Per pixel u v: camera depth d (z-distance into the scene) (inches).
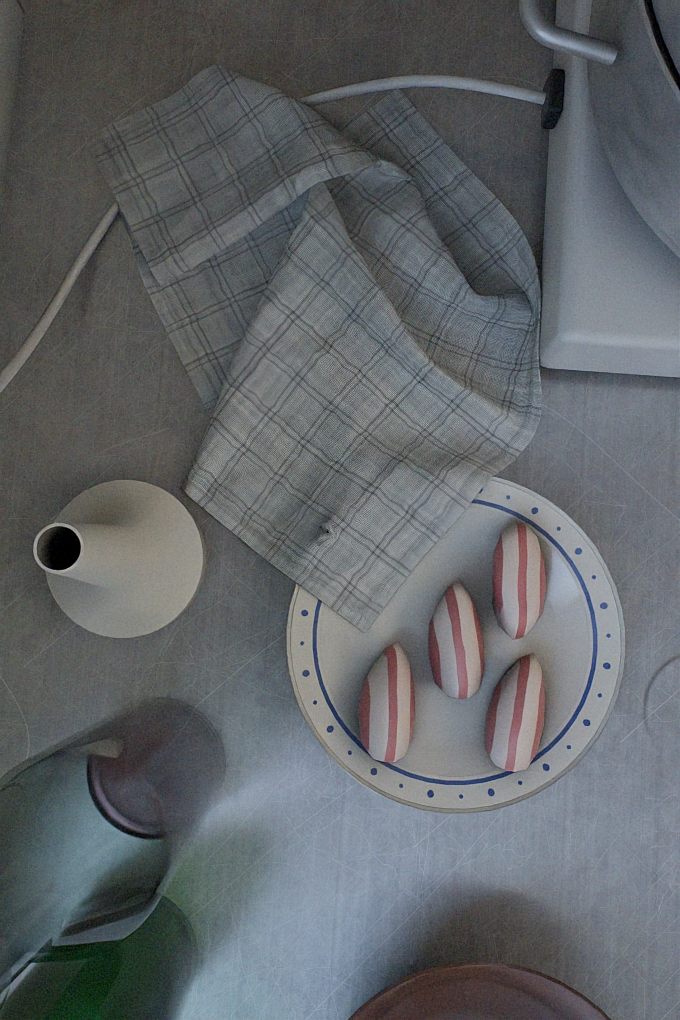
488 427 19.01
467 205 19.62
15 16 19.60
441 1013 17.74
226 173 19.46
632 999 18.22
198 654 18.83
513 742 17.26
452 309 19.21
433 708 18.45
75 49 20.03
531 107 19.92
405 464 18.49
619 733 18.70
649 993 18.23
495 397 19.08
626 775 18.62
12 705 18.74
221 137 19.50
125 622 18.08
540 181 19.77
